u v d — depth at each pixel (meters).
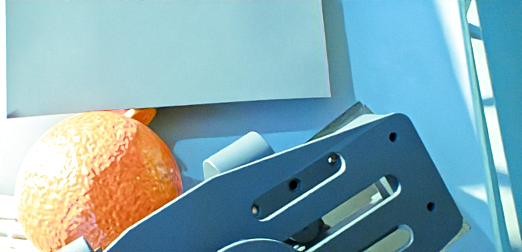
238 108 0.587
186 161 0.580
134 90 0.563
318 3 0.580
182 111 0.586
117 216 0.485
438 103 0.588
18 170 0.578
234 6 0.578
